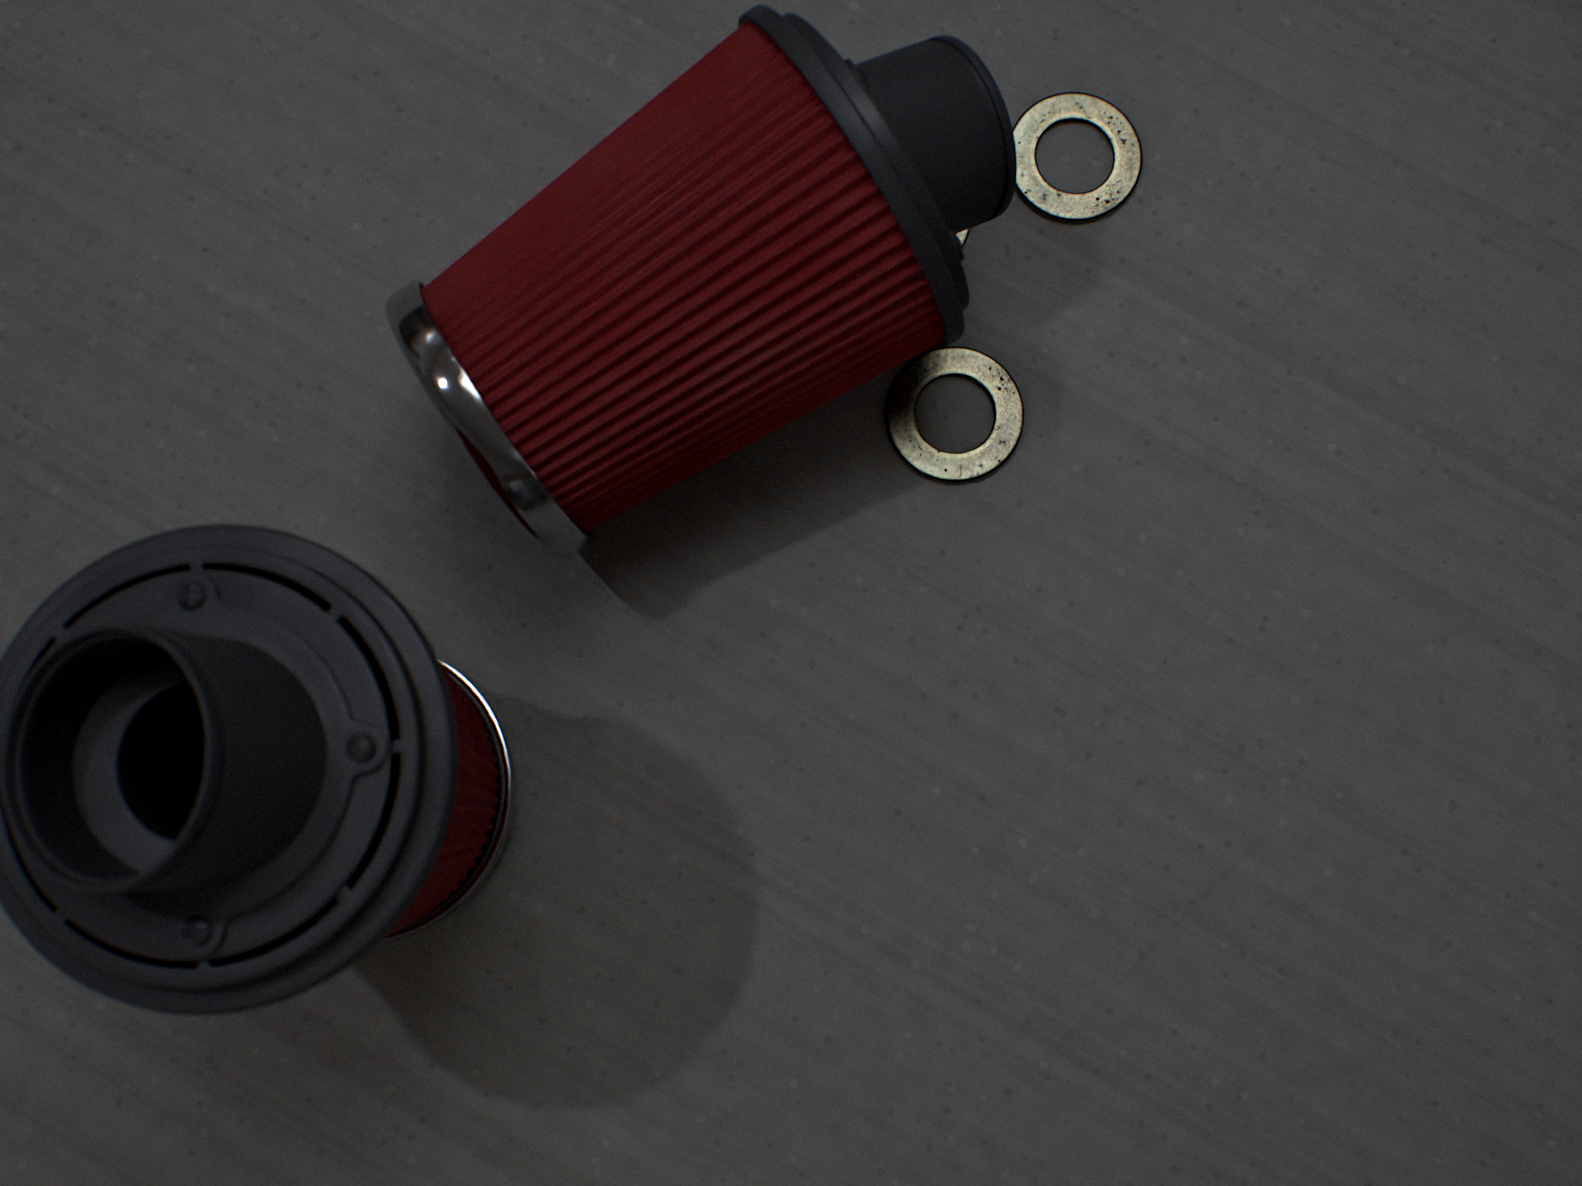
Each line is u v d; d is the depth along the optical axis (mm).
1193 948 411
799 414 395
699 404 372
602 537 427
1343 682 423
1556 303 440
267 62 448
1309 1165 403
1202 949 411
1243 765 419
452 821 332
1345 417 434
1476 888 414
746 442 392
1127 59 450
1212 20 452
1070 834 416
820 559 427
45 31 449
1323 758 419
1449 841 416
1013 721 420
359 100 447
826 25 451
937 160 378
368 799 300
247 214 441
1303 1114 405
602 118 446
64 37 449
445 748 307
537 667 422
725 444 388
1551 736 421
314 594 353
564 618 424
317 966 301
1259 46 451
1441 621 425
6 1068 405
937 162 378
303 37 450
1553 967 411
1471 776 419
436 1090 404
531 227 370
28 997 407
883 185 354
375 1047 406
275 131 445
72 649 287
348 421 432
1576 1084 407
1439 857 415
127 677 304
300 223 441
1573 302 440
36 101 446
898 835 415
